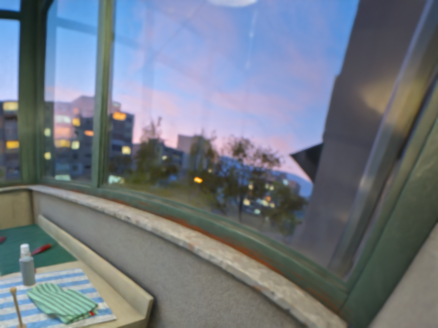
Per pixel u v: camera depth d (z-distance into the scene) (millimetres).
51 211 916
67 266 651
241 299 268
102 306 484
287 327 209
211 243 299
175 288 391
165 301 427
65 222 800
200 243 290
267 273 229
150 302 438
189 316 377
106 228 549
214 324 327
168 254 380
